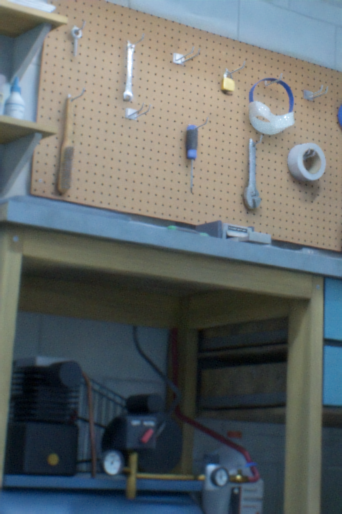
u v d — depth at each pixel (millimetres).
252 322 3254
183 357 3377
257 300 3177
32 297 3169
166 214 3525
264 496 3553
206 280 2825
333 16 4160
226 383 3286
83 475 3207
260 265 2936
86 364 3284
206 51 3750
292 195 3841
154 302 3399
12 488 2694
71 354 3262
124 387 3341
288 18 4026
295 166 3828
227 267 2871
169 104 3617
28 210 2538
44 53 3386
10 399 2902
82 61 3459
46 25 3235
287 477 2945
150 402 2973
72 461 2799
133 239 2684
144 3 3668
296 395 2981
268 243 3418
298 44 4029
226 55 3796
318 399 2957
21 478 2681
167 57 3651
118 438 2813
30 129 3119
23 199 2629
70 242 2623
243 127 3776
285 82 3926
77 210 2714
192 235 2786
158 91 3603
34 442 2750
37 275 3169
